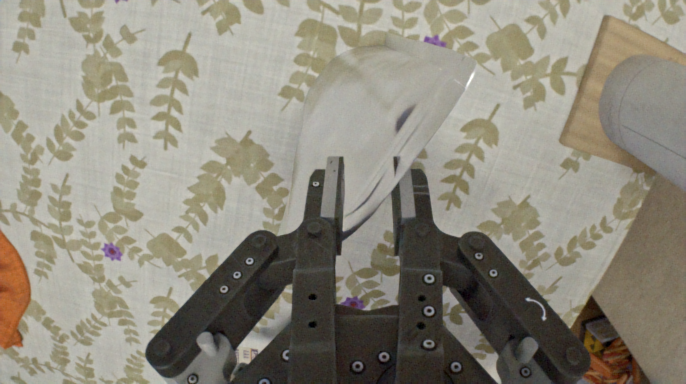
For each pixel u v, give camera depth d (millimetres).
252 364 113
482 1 318
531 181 388
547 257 426
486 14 322
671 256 708
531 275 437
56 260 451
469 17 325
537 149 373
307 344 109
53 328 505
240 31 337
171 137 380
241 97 362
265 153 385
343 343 115
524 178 387
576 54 331
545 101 352
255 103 364
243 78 354
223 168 392
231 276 133
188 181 399
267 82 356
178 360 113
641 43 310
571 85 344
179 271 448
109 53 345
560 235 414
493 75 345
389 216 409
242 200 407
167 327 120
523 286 122
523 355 109
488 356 494
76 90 360
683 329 627
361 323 119
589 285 443
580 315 1372
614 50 315
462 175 388
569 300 453
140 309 477
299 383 99
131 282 459
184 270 447
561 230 411
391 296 453
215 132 377
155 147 385
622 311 804
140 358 517
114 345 510
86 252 443
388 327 118
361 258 432
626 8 309
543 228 410
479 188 393
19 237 439
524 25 324
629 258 829
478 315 138
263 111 367
